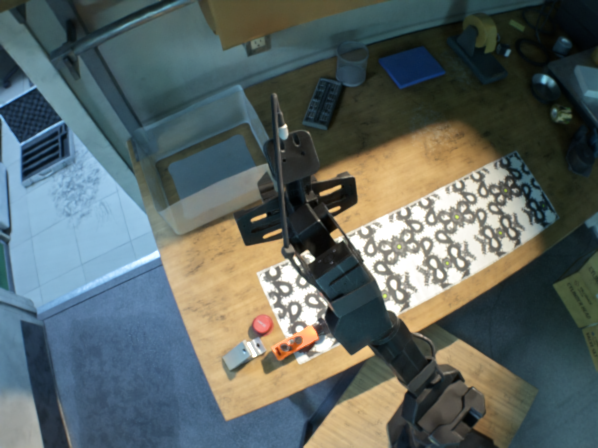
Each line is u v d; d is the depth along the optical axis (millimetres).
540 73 1055
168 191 931
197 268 859
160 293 1754
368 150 954
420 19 1079
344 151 955
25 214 1935
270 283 841
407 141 962
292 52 1009
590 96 944
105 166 1033
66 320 1707
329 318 429
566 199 892
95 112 864
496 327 1641
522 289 1699
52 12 582
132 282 1776
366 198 908
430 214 887
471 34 977
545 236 857
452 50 1083
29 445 1212
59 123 2090
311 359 781
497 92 1021
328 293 388
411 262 848
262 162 951
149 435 1509
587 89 925
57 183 1998
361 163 942
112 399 1568
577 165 888
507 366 1570
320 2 573
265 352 789
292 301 826
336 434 860
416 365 468
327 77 1045
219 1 503
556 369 1540
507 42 1105
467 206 892
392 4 979
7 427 1149
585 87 934
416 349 462
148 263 1809
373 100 1011
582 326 1572
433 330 944
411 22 1078
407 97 1014
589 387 1490
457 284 826
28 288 1770
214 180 937
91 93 808
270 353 788
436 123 981
